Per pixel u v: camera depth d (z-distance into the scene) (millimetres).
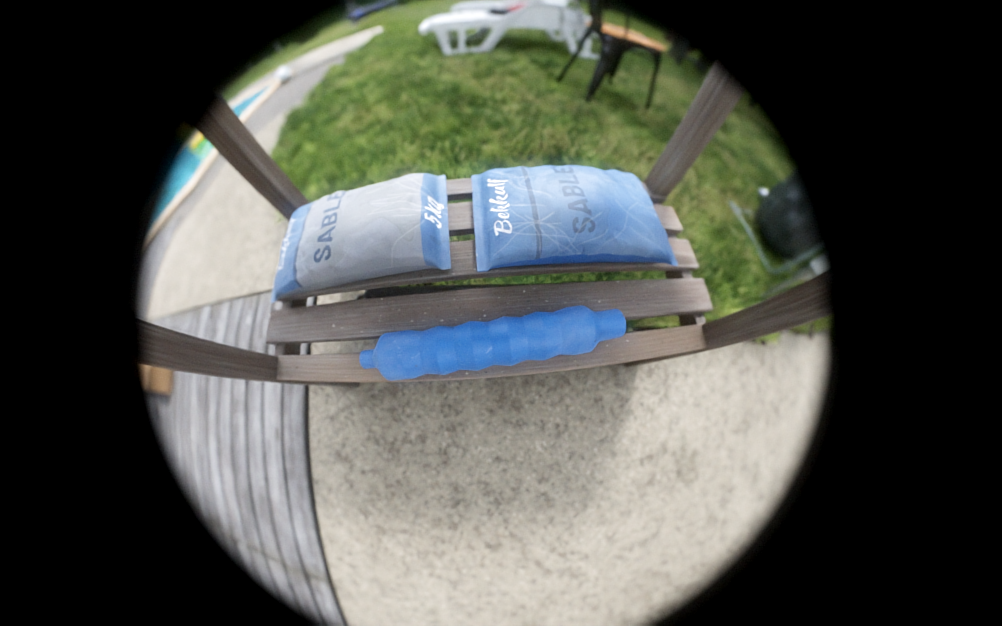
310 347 609
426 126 840
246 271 696
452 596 387
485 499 477
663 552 387
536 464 499
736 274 598
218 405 539
